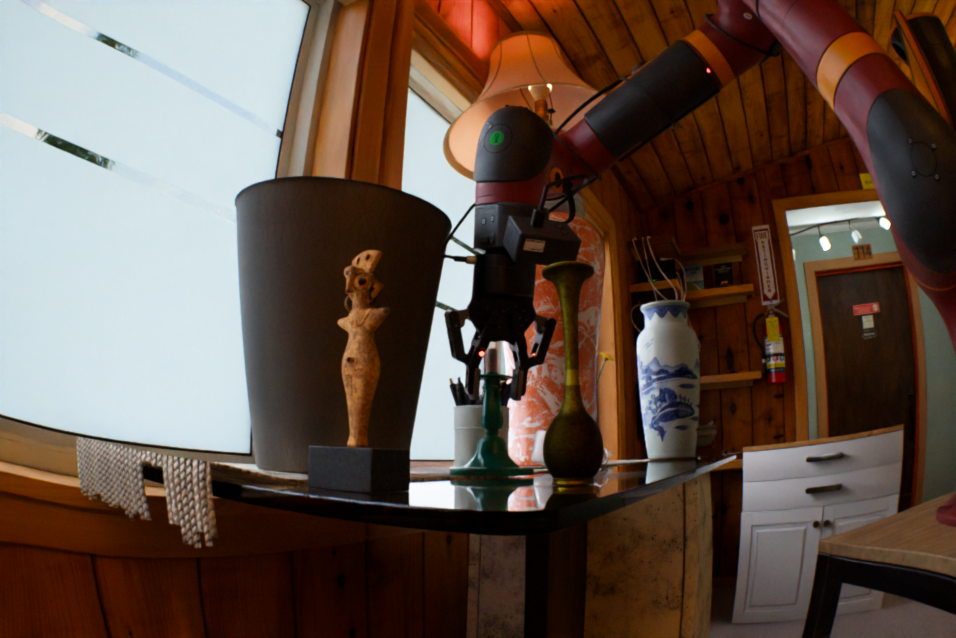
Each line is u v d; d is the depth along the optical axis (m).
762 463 2.058
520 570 0.943
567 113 1.581
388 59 1.125
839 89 0.378
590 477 0.462
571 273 0.502
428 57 1.361
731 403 2.869
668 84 0.681
